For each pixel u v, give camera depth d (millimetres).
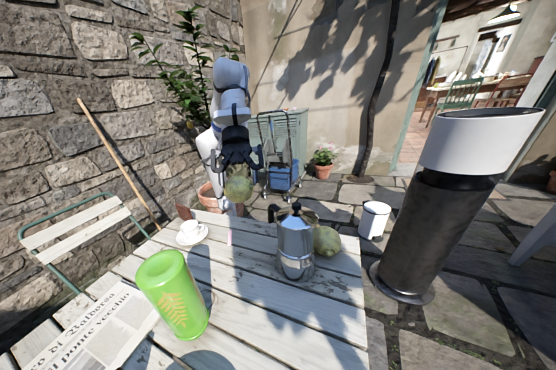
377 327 923
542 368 722
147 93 1428
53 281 1119
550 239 959
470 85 3318
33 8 896
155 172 1601
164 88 1540
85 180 1184
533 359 747
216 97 528
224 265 512
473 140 596
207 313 353
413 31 1661
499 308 916
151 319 399
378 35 1780
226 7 2007
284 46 2205
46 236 773
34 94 940
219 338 352
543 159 1651
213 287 467
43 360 359
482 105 5217
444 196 717
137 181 1469
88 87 1114
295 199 2163
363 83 2011
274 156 1939
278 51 2261
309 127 2520
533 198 1571
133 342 363
